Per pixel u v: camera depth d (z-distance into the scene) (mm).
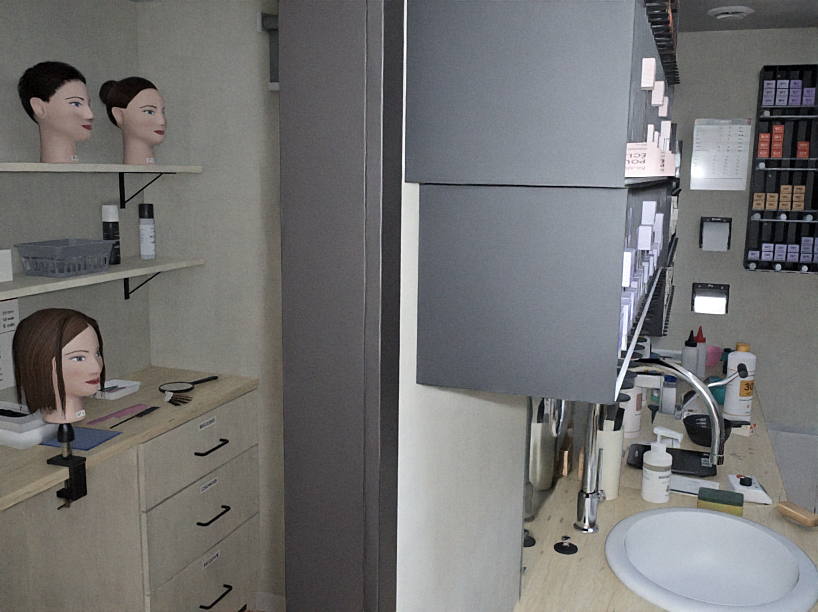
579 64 618
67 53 2455
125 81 2510
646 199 1126
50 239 2443
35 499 2386
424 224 723
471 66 646
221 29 2640
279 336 2751
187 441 2427
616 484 1801
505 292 708
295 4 599
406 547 763
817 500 3131
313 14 596
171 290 2871
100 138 2617
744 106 3098
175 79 2728
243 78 2641
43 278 2217
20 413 2207
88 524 2331
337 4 588
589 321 687
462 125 656
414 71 663
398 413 671
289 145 619
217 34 2647
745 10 2649
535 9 622
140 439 2206
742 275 3197
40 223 2401
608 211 667
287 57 608
